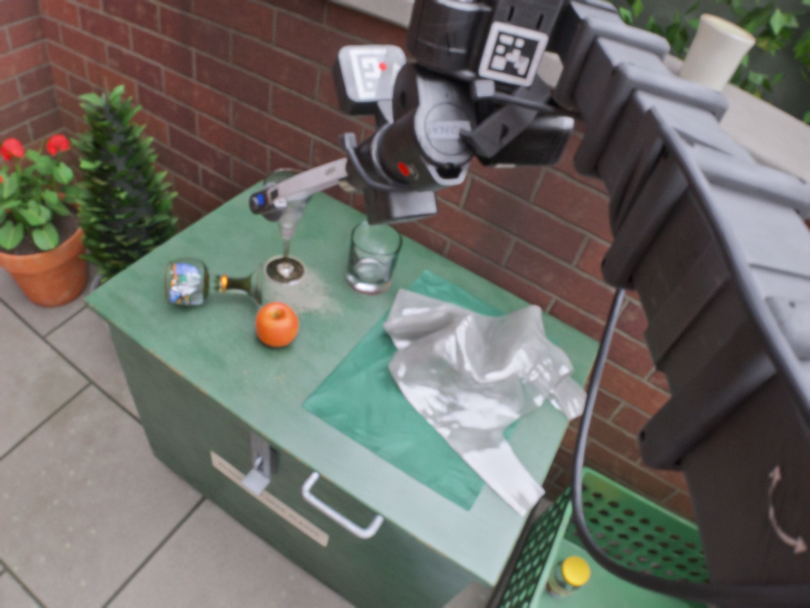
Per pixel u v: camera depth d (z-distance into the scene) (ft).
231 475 3.106
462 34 0.906
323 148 3.459
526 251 3.112
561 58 0.962
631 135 0.624
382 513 2.154
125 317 2.559
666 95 0.635
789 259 0.407
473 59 0.954
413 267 3.199
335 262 3.104
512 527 2.208
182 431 3.127
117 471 3.857
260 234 3.148
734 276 0.345
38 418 3.984
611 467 3.782
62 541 3.409
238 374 2.472
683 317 0.452
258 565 3.622
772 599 0.275
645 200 0.519
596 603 3.827
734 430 0.362
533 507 4.328
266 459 2.507
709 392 0.369
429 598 2.647
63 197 4.368
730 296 0.401
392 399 2.540
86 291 4.947
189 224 4.824
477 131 0.968
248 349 2.579
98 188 3.327
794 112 2.994
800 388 0.281
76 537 3.454
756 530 0.318
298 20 2.973
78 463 3.823
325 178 1.372
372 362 2.666
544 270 3.122
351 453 2.312
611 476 3.837
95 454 3.905
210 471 3.307
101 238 3.725
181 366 2.438
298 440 2.306
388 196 1.211
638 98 0.621
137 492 3.786
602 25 0.781
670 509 3.708
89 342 4.573
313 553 3.195
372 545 2.589
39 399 4.096
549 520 3.668
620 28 0.785
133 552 3.486
